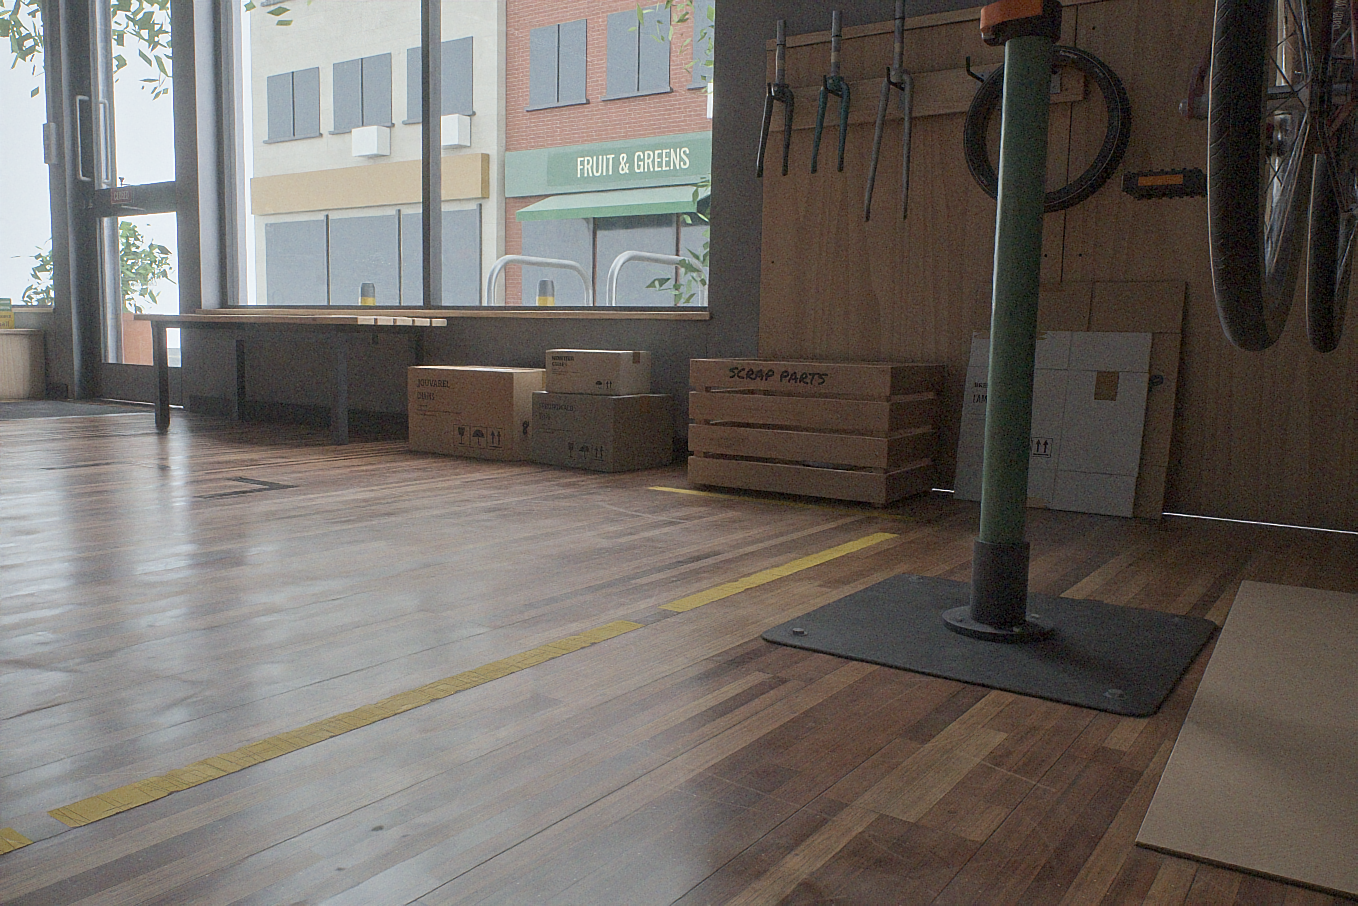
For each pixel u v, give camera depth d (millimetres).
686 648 1385
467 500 2546
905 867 823
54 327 5577
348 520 2249
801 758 1032
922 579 1789
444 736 1068
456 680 1238
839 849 850
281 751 1020
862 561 1947
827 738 1085
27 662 1269
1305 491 2394
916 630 1475
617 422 3107
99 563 1798
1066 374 2612
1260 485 2444
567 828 876
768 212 3111
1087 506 2549
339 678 1237
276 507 2390
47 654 1301
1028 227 1407
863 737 1089
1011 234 1414
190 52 4689
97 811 885
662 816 901
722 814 907
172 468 2990
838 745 1067
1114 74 2483
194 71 4683
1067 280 2650
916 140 2840
